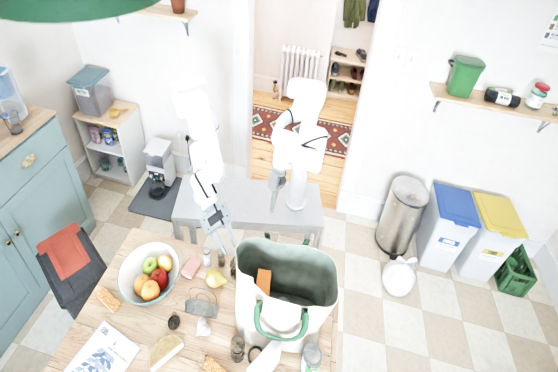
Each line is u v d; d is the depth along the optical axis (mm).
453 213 2215
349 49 4203
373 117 2313
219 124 2684
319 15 3603
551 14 1769
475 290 2420
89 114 2553
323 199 2954
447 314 2269
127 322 1279
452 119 2210
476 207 2336
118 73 2640
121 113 2626
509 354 2109
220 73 2426
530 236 2566
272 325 1139
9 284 1841
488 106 1920
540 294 2439
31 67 2206
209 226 1275
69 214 2232
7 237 1778
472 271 2426
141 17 2329
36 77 2255
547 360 2100
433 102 2177
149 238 1562
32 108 1989
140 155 2909
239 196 1813
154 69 2541
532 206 2428
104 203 2732
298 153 1596
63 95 2515
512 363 2070
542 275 2539
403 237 2443
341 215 2841
